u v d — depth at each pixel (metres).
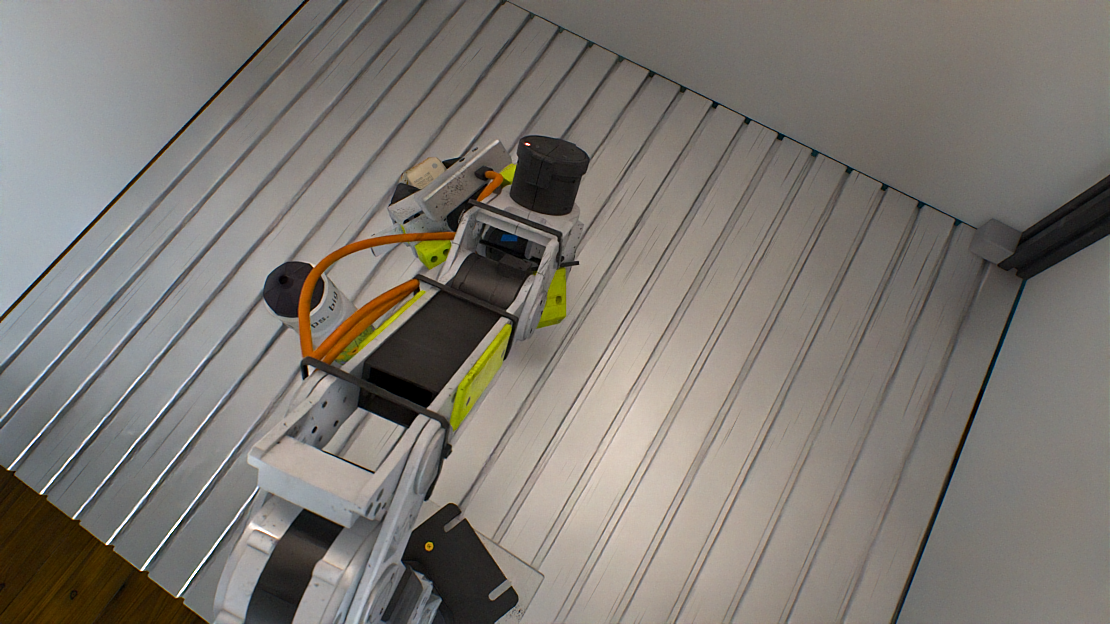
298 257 0.855
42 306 0.829
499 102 0.942
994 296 0.842
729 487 0.756
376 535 0.352
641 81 0.957
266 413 0.792
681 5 0.831
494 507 0.747
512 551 0.731
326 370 0.363
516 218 0.508
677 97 0.962
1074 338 0.679
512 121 0.931
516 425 0.792
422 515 0.730
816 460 0.768
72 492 0.750
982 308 0.836
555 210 0.557
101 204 0.870
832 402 0.796
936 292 0.843
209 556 0.731
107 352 0.808
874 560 0.730
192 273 0.846
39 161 0.767
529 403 0.801
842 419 0.785
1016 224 0.833
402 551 0.383
